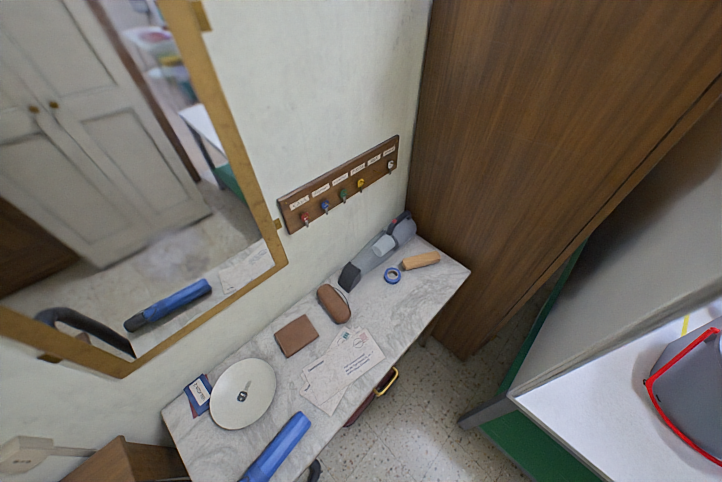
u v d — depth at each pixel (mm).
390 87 722
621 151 556
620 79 501
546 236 774
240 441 677
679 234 485
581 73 534
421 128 876
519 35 570
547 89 587
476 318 1233
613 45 484
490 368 1547
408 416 1385
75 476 591
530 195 742
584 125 575
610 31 478
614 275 646
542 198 723
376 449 1294
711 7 396
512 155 717
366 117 716
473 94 702
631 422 788
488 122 714
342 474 1232
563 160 639
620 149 555
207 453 660
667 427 782
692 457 738
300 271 872
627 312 473
